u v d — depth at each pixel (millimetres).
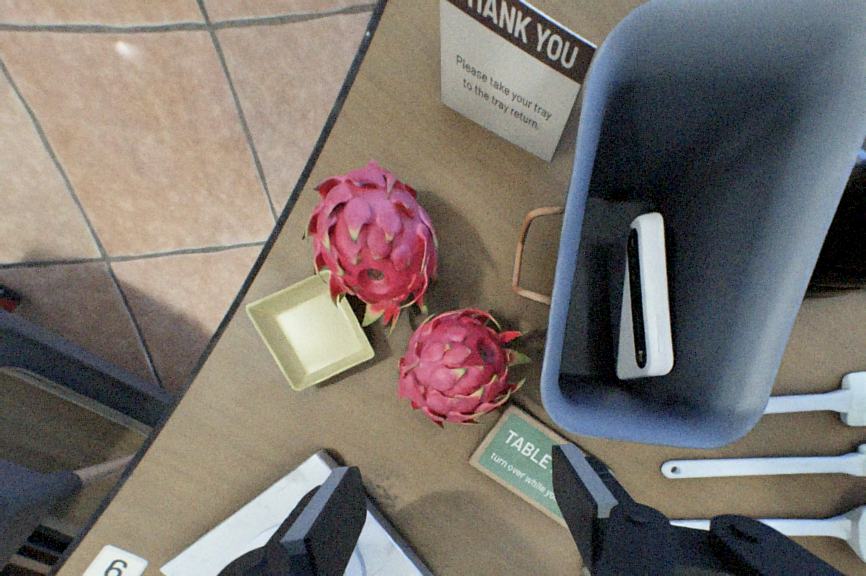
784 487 365
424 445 358
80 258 1018
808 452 359
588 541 90
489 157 313
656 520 76
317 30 928
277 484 345
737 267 221
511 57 253
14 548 623
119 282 1027
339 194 237
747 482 364
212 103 955
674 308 274
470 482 365
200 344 1054
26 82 958
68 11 935
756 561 65
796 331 339
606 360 340
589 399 250
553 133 288
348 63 937
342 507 101
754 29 183
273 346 324
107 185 988
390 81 305
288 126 960
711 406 227
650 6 177
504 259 327
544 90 262
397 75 304
